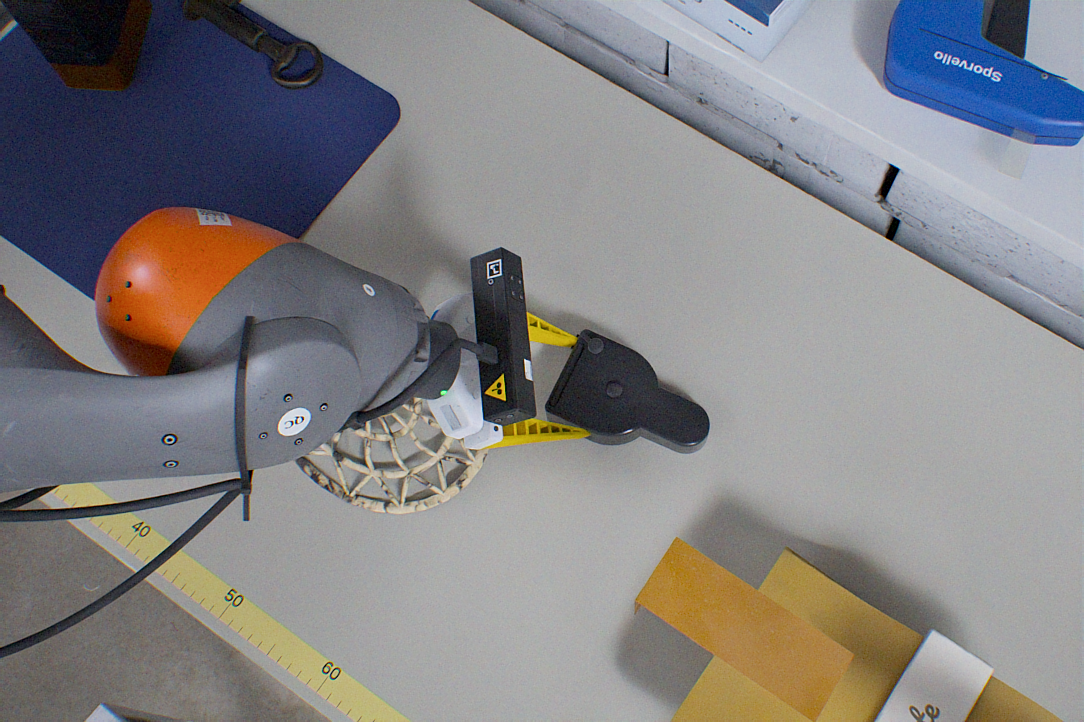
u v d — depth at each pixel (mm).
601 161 1076
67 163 1070
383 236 1045
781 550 936
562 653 904
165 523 943
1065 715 887
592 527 943
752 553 935
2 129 1084
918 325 1013
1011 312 1018
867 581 926
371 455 966
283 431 689
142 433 647
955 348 1004
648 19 709
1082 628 912
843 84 682
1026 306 1100
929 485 957
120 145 1078
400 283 1027
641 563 931
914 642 822
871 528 943
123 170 1067
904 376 994
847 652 710
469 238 1045
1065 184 656
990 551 936
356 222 1051
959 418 980
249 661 1750
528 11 1204
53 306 1018
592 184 1067
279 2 1146
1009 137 666
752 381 992
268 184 1062
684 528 942
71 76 1084
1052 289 1054
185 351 680
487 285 833
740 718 812
